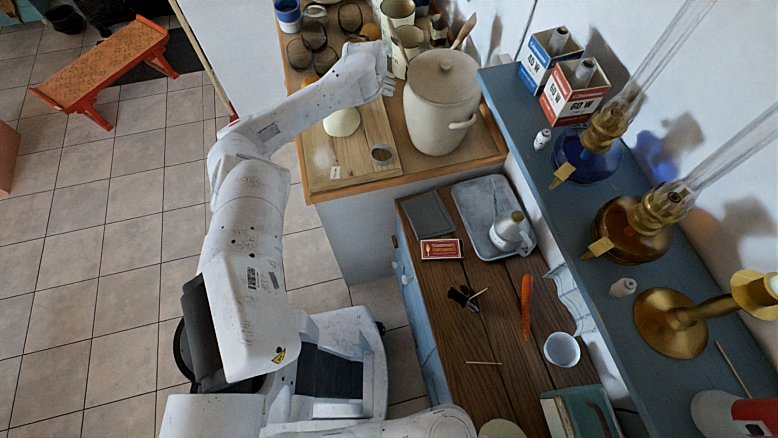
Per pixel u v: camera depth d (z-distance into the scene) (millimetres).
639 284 554
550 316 983
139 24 2403
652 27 569
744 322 530
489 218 1113
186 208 2097
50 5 2939
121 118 2402
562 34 642
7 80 2570
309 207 2090
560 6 763
